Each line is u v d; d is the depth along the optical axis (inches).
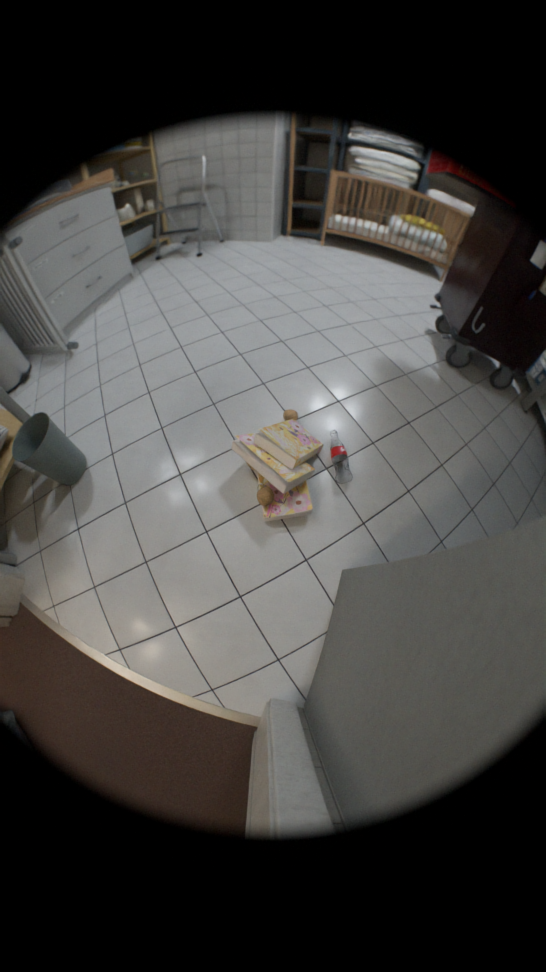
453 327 32.83
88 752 13.26
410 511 28.21
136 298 48.74
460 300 30.19
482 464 31.38
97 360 38.71
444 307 36.54
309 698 18.71
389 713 7.76
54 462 23.24
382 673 10.25
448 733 4.16
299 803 5.49
